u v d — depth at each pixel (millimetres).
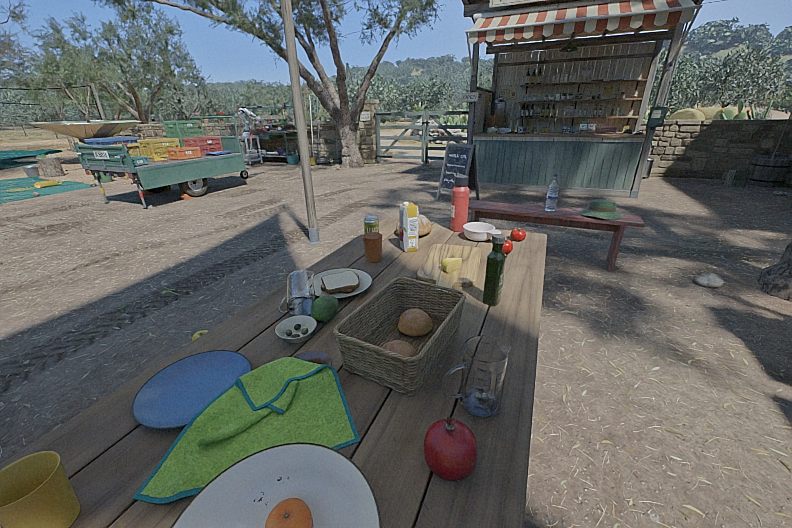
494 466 550
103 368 1898
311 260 3241
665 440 1425
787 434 1439
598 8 4371
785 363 1833
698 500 1204
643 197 5262
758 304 2375
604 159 5191
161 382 722
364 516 446
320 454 496
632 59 6244
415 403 672
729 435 1441
